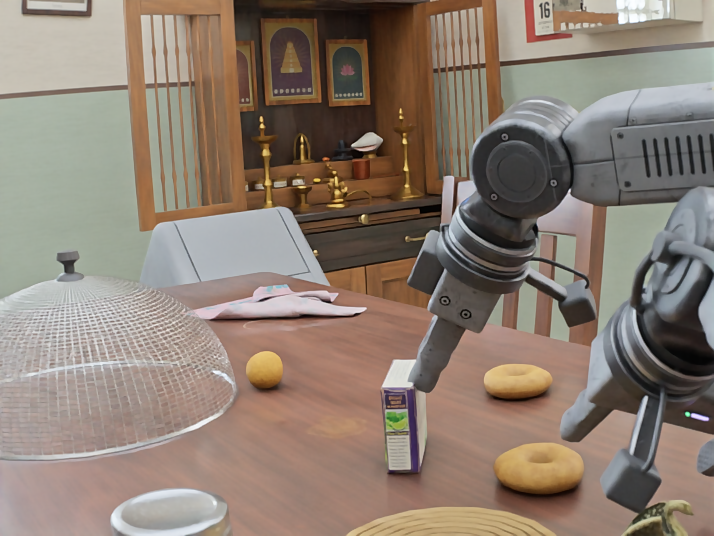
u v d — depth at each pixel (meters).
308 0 2.901
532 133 0.549
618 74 2.573
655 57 2.448
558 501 0.627
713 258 0.367
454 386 0.921
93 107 2.869
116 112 2.916
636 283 0.430
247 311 1.289
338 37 3.337
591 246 1.356
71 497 0.678
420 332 1.161
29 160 2.767
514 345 1.067
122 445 0.794
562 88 2.774
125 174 2.959
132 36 2.504
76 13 2.784
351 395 0.913
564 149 0.548
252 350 1.119
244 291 1.521
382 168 3.389
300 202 3.043
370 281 3.020
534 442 0.748
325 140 3.355
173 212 2.653
